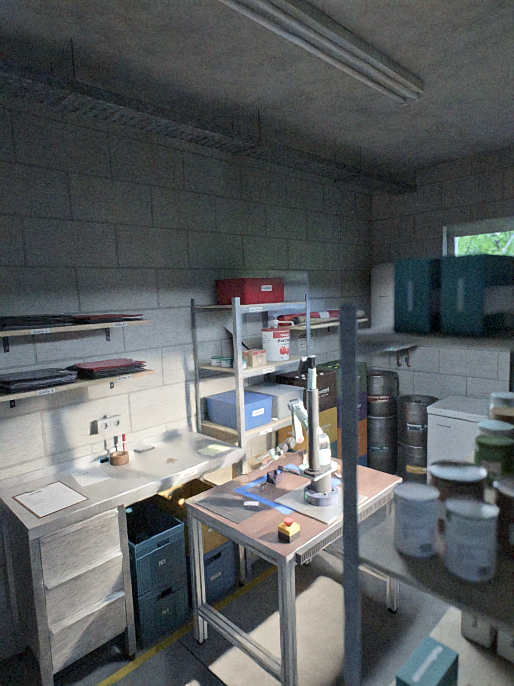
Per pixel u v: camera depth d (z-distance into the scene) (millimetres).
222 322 3099
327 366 3931
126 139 2510
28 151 2157
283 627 1782
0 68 1646
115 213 2492
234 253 3140
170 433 2829
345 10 1681
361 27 1794
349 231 4128
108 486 2140
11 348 2157
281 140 3099
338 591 2631
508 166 3477
